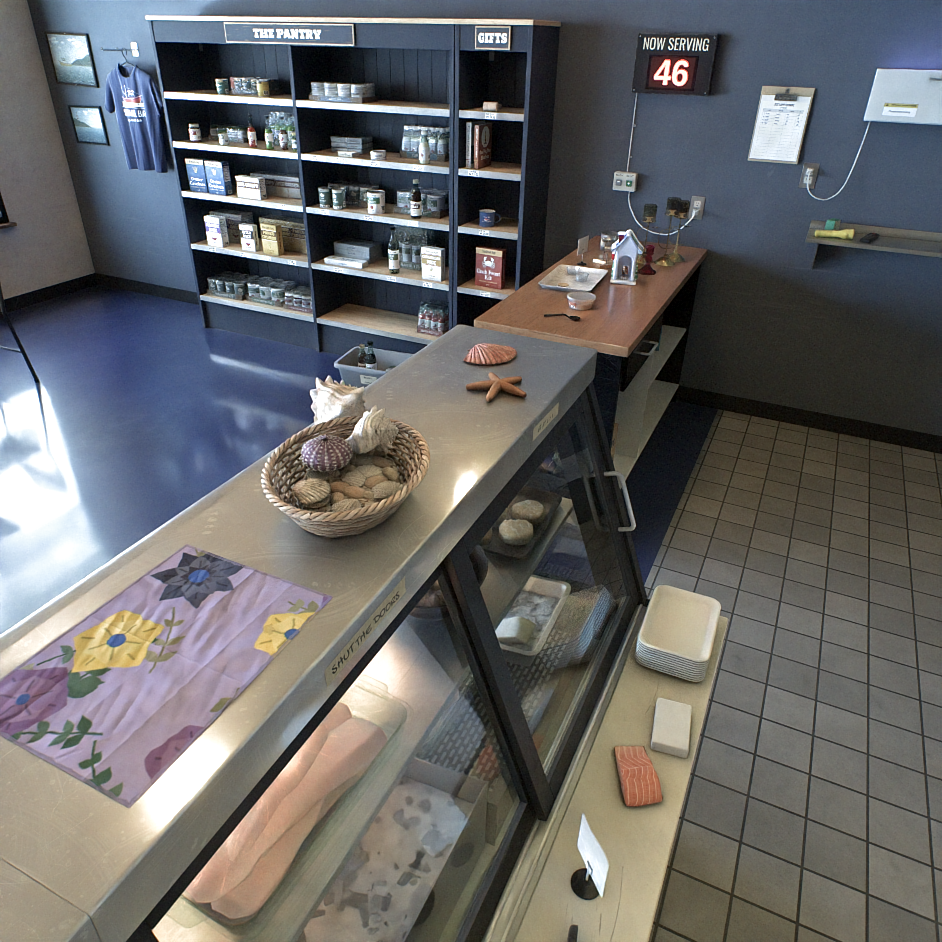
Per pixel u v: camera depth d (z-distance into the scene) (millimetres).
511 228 4006
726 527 3205
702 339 4088
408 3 3944
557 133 3917
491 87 3945
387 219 4188
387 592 850
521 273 4006
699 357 4143
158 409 4106
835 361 3835
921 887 1850
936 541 3142
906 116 3122
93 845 567
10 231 5329
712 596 2805
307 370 4617
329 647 756
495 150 4094
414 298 4779
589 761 1317
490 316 2860
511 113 3610
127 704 685
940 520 3281
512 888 1137
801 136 3425
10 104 5118
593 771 1299
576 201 4040
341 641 775
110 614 790
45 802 598
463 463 1084
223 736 657
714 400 4220
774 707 2342
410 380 1341
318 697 758
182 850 606
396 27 3665
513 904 1117
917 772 2142
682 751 1318
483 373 1375
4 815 587
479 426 1188
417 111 3815
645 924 1076
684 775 1295
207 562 870
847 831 1978
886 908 1803
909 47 3121
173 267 5620
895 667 2502
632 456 3486
